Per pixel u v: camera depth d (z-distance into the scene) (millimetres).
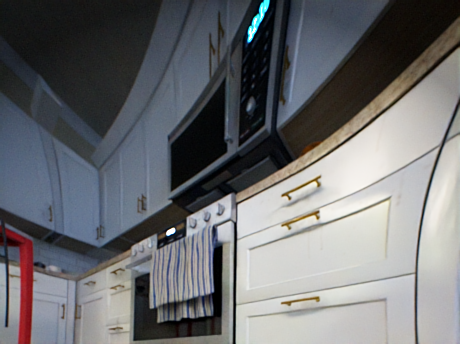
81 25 2394
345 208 782
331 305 789
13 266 1861
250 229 1005
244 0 1511
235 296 1060
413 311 662
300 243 875
